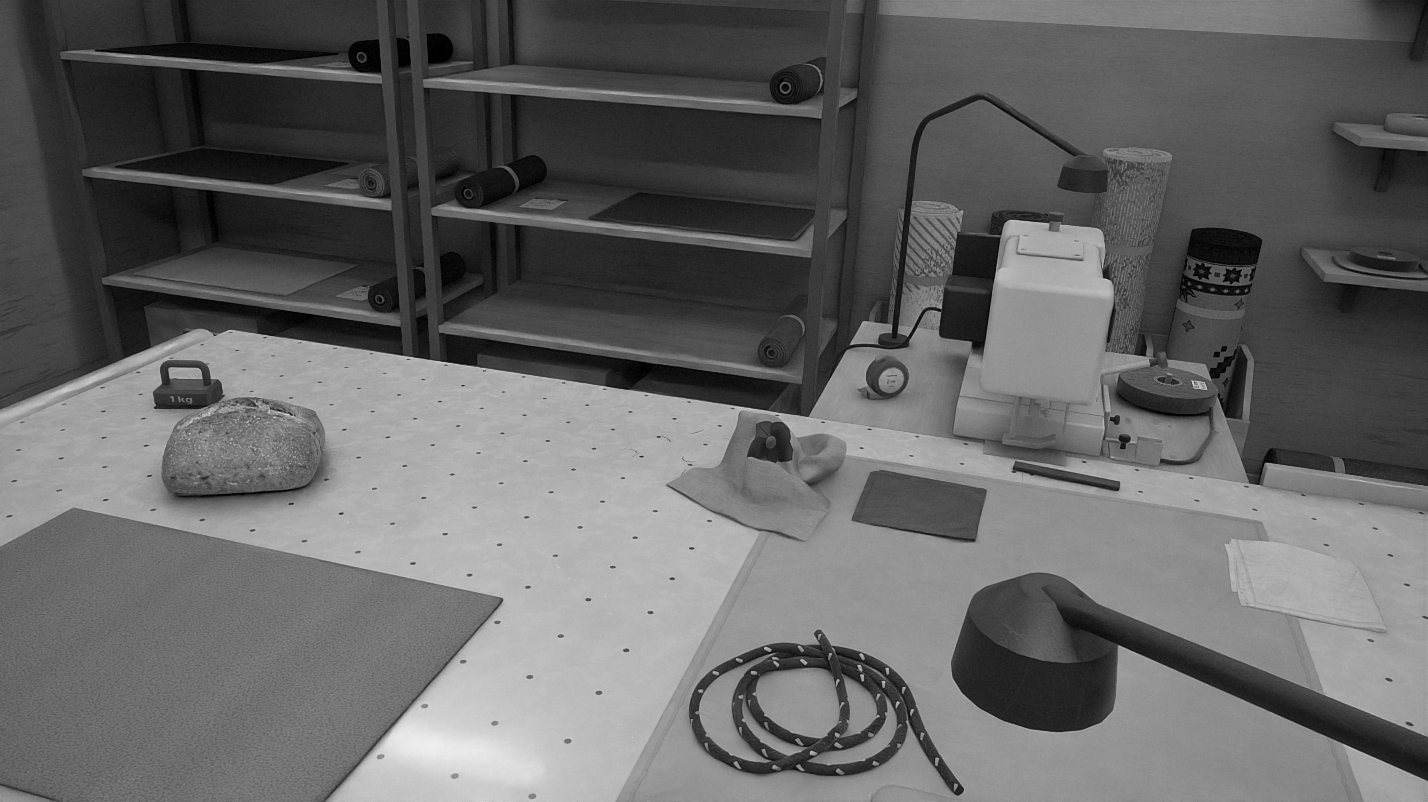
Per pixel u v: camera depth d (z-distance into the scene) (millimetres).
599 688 1067
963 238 1950
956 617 1206
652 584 1248
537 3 3374
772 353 3032
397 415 1671
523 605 1198
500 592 1220
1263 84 2871
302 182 3368
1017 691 422
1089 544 1373
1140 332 3181
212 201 3999
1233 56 2869
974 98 1685
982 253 1950
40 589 1181
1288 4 2790
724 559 1306
